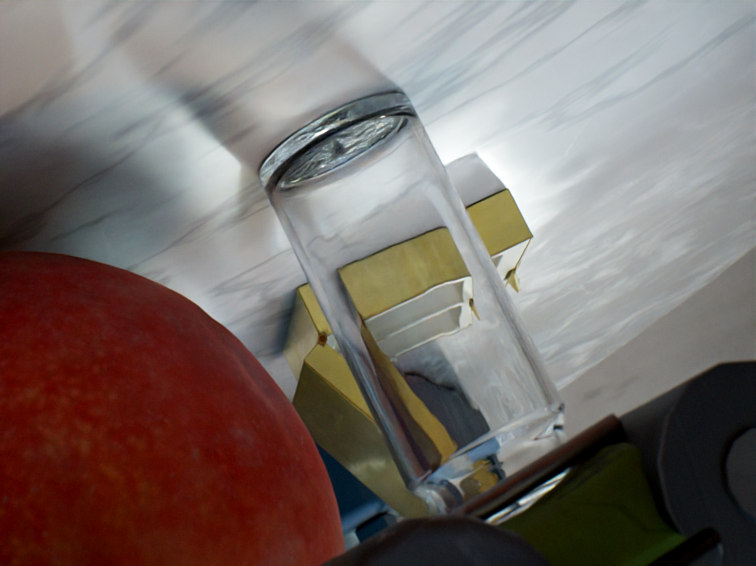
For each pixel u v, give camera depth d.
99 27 0.239
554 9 0.314
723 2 0.355
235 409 0.253
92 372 0.247
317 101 0.300
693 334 1.475
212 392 0.252
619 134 0.404
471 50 0.313
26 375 0.246
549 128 0.375
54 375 0.246
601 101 0.375
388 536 0.155
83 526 0.236
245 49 0.268
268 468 0.252
